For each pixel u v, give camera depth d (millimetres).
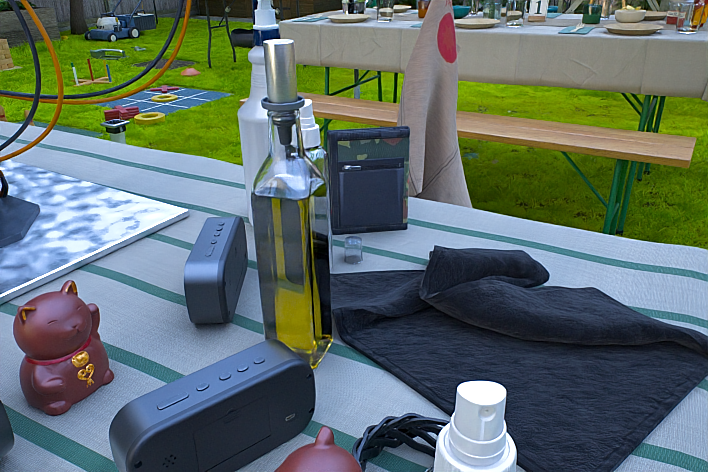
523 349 498
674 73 2066
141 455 339
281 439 408
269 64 395
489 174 3039
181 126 3922
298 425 415
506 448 201
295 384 399
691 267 612
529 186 2882
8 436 395
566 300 535
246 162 690
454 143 855
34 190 834
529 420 424
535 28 2368
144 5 9798
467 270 544
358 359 497
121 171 930
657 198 2709
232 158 3358
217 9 10371
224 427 371
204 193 841
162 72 685
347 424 429
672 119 3886
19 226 704
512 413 431
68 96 663
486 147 3453
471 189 2867
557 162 3203
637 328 483
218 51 6713
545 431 414
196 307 522
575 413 430
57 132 1112
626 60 2127
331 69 5698
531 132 2134
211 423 363
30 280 606
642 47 2091
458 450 195
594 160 3197
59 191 829
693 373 459
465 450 193
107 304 581
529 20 2555
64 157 998
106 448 414
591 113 4102
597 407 434
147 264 654
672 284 588
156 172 921
